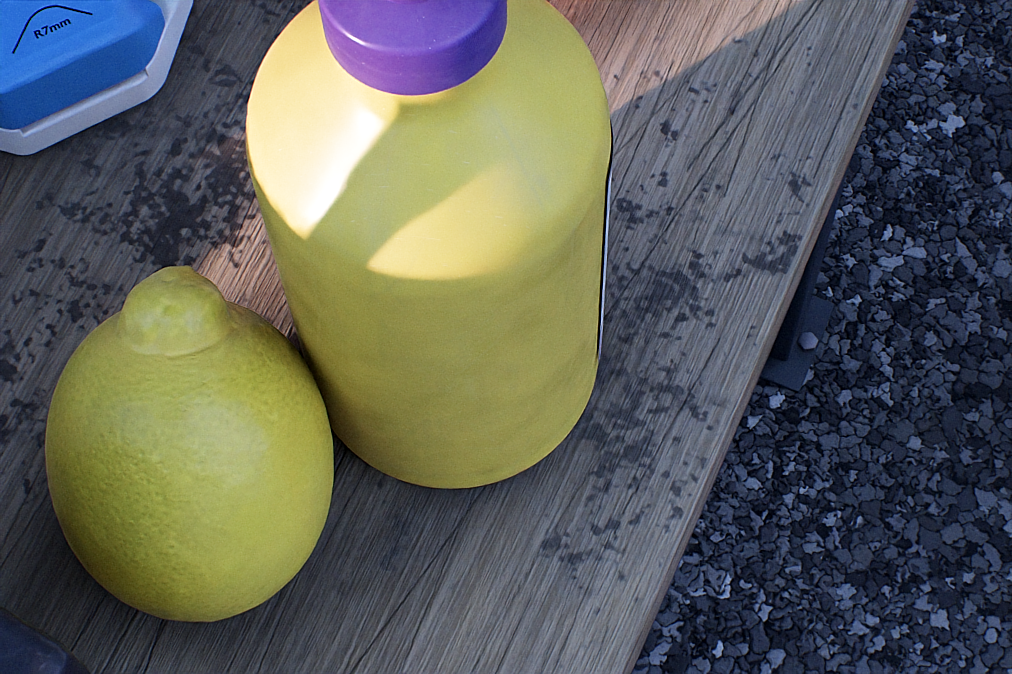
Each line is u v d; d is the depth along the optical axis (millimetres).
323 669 463
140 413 411
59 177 517
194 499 413
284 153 370
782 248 506
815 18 533
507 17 370
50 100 504
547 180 368
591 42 531
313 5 386
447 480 471
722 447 488
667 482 481
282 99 372
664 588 485
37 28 496
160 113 524
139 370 414
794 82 525
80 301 502
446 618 468
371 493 480
